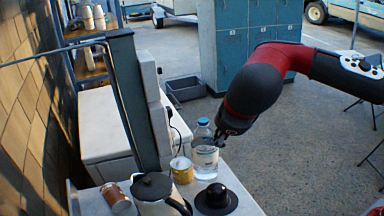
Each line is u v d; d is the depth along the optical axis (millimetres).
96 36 1695
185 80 3316
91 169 1206
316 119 2673
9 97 978
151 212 685
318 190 1833
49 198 1061
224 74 2958
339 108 2831
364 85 474
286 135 2476
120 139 1278
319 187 1859
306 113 2785
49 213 969
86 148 1222
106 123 1406
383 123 2500
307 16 6661
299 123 2632
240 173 2086
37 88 1482
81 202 879
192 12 5713
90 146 1235
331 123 2589
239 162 2201
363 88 478
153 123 876
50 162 1307
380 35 5921
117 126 1377
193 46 4944
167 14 5974
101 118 1453
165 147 961
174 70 3967
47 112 1576
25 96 1205
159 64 4219
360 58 3498
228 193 901
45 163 1215
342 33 5823
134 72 772
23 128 1058
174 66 4107
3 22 1012
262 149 2326
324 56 503
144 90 805
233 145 2403
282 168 2094
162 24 6192
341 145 2269
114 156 1206
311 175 1985
